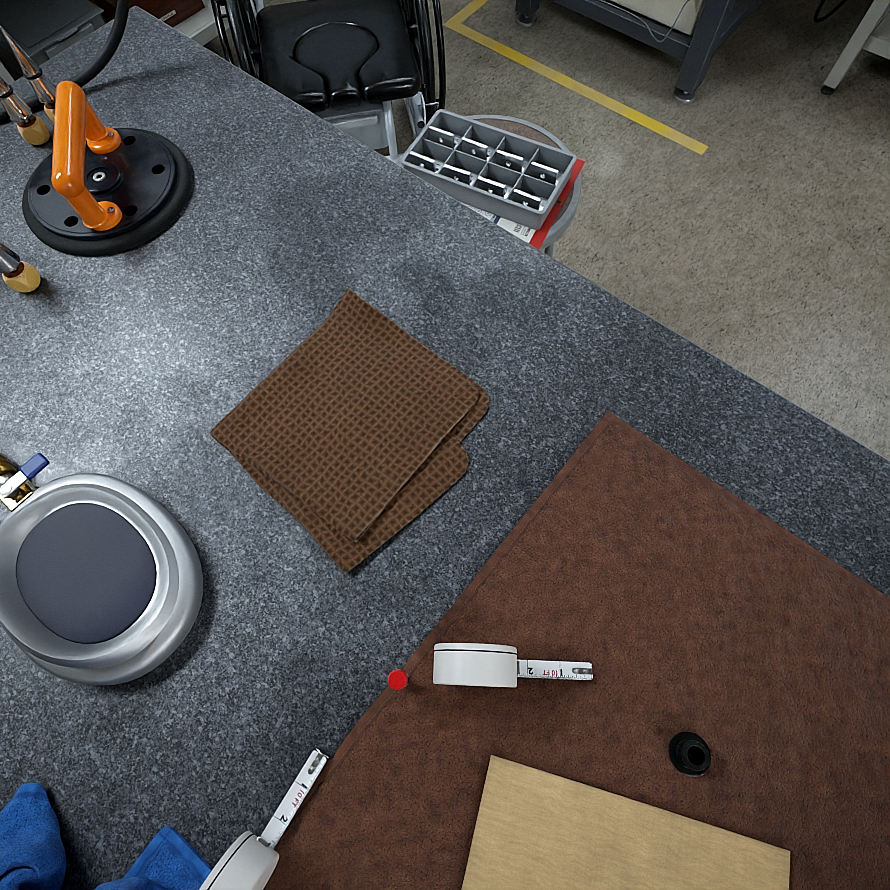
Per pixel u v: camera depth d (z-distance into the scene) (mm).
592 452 523
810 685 444
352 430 532
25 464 503
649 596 473
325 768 431
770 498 506
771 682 446
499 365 566
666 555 485
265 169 677
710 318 1717
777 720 435
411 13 1767
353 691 455
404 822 417
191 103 725
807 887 396
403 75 1465
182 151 693
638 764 427
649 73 2139
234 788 431
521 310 590
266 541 504
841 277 1761
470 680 394
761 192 1901
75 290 616
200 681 461
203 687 459
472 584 481
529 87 2128
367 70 1479
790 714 437
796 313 1715
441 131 1045
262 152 688
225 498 520
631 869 399
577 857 402
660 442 530
